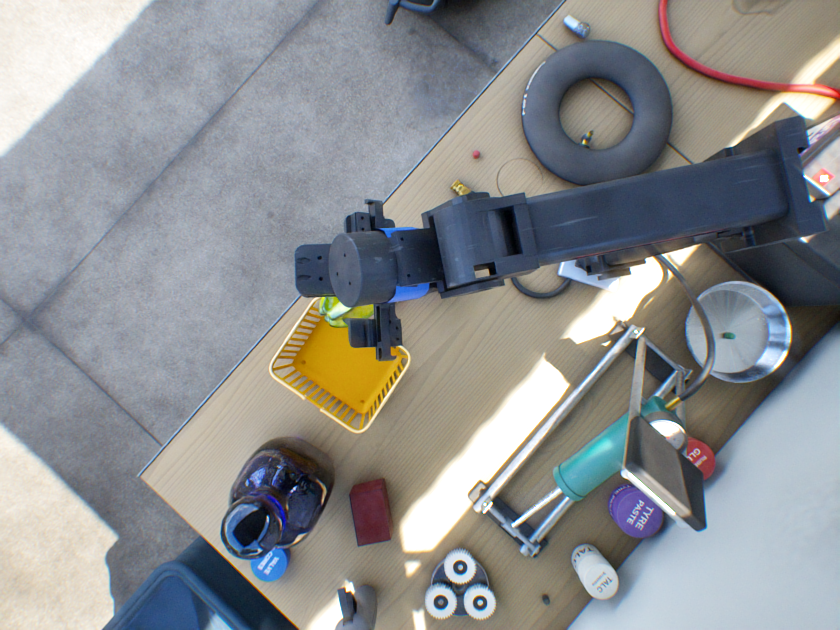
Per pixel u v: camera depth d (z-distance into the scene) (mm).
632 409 650
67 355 1786
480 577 827
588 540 838
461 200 424
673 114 872
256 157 1806
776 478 707
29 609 1743
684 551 743
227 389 866
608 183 411
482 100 882
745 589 632
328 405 861
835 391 742
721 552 691
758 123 868
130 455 1761
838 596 565
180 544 1741
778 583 609
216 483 858
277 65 1822
